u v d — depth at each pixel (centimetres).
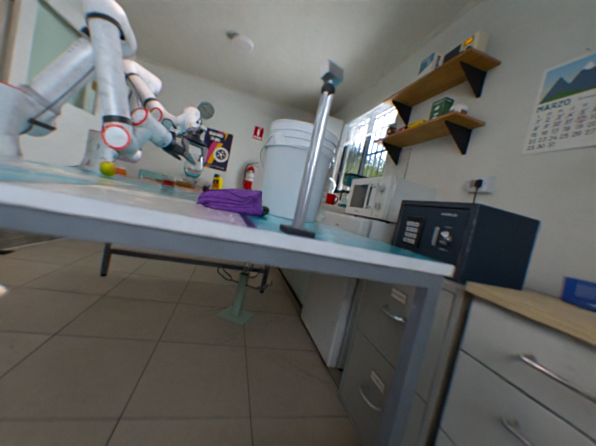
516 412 49.9
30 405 81.2
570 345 44.4
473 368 59.3
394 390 61.5
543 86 113.4
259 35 243.1
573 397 42.8
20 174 46.5
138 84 123.2
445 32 183.3
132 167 360.3
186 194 109.2
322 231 71.5
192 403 95.3
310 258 48.3
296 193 94.4
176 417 88.2
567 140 100.9
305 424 97.1
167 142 99.6
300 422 97.5
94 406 85.6
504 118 128.3
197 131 123.1
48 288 152.7
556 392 44.9
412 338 59.5
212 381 108.3
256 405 100.9
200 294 191.7
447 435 62.5
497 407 53.1
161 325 140.7
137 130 89.2
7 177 38.8
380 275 53.5
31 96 79.1
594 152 93.0
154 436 80.2
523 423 48.5
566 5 111.4
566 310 52.9
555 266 97.3
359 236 86.0
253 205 71.2
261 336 152.2
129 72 124.8
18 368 93.7
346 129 338.7
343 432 97.3
